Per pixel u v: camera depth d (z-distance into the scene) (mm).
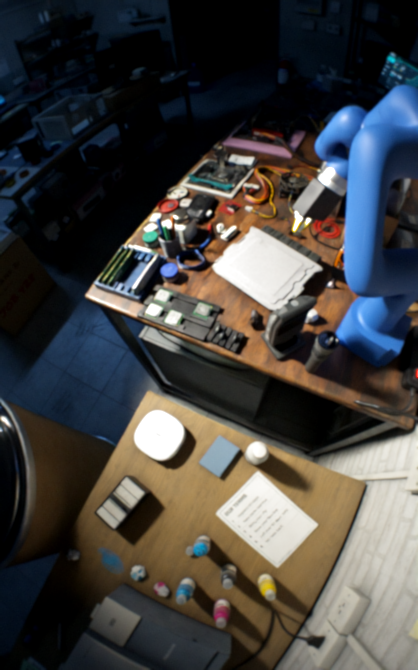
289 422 1487
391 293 433
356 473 787
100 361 1728
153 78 1899
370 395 597
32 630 491
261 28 3919
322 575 569
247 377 994
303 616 520
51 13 1063
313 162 968
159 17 2436
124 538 649
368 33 1884
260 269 723
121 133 1980
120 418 1562
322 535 618
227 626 526
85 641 400
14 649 458
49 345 1808
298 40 2329
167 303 731
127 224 2266
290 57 2516
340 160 527
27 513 557
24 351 1804
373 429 700
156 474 724
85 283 2018
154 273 786
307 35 2227
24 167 1527
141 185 2512
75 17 2439
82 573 603
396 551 396
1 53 2143
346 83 1406
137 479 715
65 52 2767
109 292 771
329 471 691
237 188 927
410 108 296
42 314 1929
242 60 4661
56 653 471
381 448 698
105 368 1705
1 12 1692
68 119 1494
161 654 410
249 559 609
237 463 724
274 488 685
